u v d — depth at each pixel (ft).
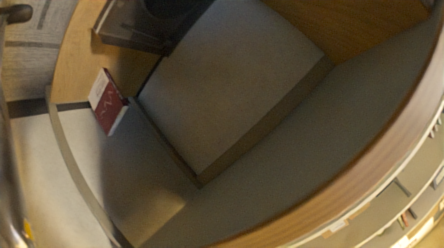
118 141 2.543
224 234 0.573
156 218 2.014
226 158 2.625
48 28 1.135
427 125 1.010
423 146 1.394
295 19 1.791
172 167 3.058
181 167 2.921
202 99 2.956
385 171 0.298
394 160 0.286
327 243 1.955
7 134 0.297
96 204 1.324
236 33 2.623
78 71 1.723
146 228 1.777
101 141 2.261
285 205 0.463
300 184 0.506
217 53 2.774
